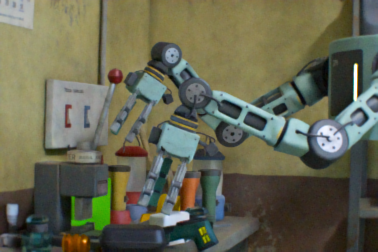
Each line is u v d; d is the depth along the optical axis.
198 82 1.624
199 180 2.118
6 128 1.970
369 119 1.693
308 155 1.664
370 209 2.379
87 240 1.684
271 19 2.886
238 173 2.929
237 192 2.931
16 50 2.007
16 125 2.022
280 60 2.878
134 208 2.317
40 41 2.139
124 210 2.202
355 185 2.387
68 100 2.263
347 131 1.670
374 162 2.776
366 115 1.707
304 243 2.855
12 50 1.986
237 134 2.247
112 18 2.651
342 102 2.004
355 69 1.944
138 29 2.905
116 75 1.870
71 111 2.265
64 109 2.238
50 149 2.222
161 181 1.694
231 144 2.262
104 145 2.618
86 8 2.436
